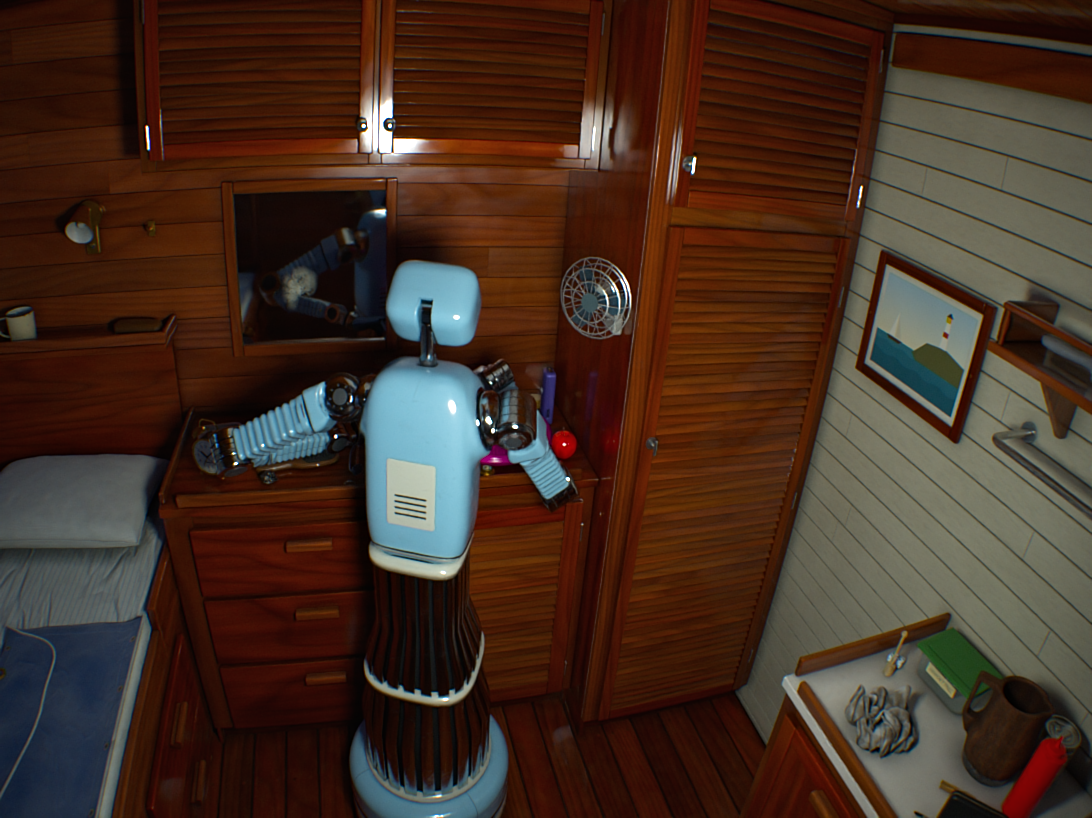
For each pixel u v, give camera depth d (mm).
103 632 1423
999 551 1301
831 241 1668
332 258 1963
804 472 1985
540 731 2231
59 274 1741
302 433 1476
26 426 1853
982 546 1348
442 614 1520
